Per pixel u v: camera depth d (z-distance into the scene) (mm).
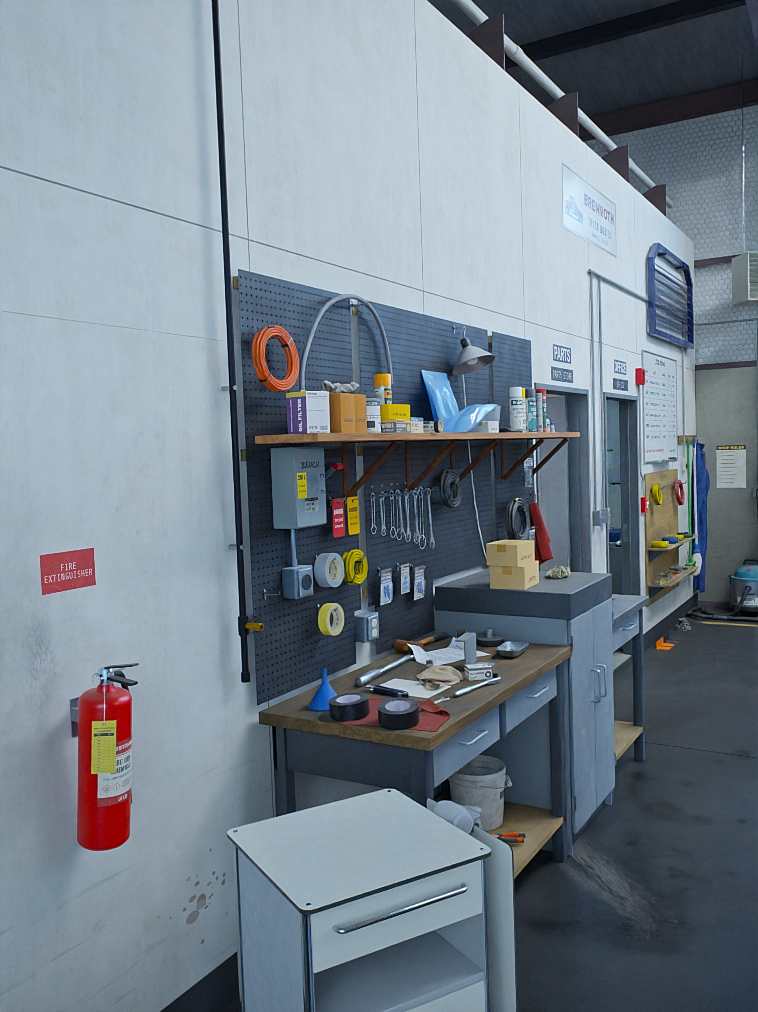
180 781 2616
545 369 5278
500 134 4680
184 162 2625
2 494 2097
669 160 9134
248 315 2845
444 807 2096
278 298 2981
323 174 3254
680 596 8497
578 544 6036
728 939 3076
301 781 3143
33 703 2173
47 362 2206
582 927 3183
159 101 2536
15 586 2128
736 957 2968
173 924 2593
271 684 2953
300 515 2921
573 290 5722
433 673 3225
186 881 2639
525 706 3315
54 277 2224
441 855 1881
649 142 9221
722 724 5383
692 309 8611
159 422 2539
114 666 2187
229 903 2808
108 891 2380
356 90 3448
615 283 6457
